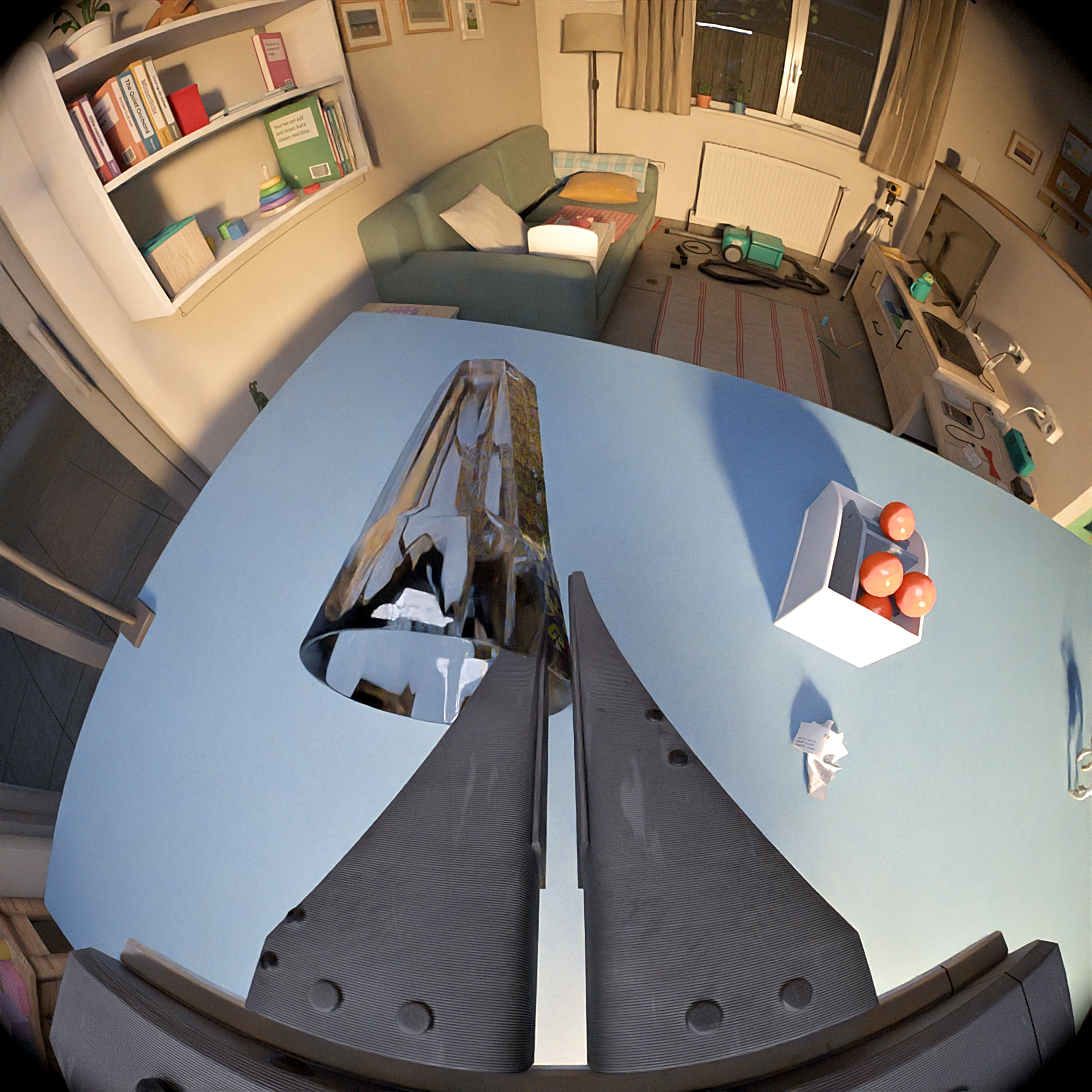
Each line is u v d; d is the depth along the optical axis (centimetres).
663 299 203.9
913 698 36.2
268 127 67.9
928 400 108.4
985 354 110.5
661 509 49.3
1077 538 42.1
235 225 67.2
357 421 59.3
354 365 65.9
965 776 30.7
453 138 143.8
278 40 47.2
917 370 125.8
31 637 56.9
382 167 117.6
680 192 229.2
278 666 42.7
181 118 38.8
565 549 47.6
